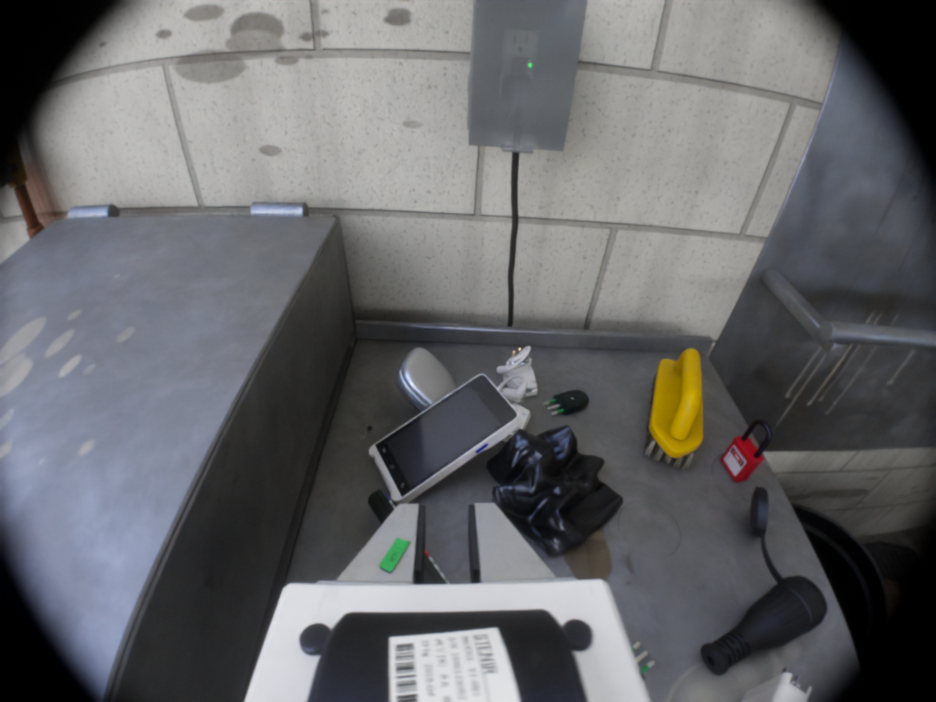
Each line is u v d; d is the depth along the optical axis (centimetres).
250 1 44.4
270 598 38.7
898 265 65.0
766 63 47.9
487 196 60.5
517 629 6.2
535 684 5.1
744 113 52.1
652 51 48.1
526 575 11.9
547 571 12.0
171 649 22.0
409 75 50.5
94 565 20.7
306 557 41.9
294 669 7.2
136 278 42.2
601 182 59.0
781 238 63.1
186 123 53.3
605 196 60.3
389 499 43.1
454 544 43.9
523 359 57.1
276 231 51.1
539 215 62.3
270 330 36.7
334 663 5.4
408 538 13.1
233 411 30.2
